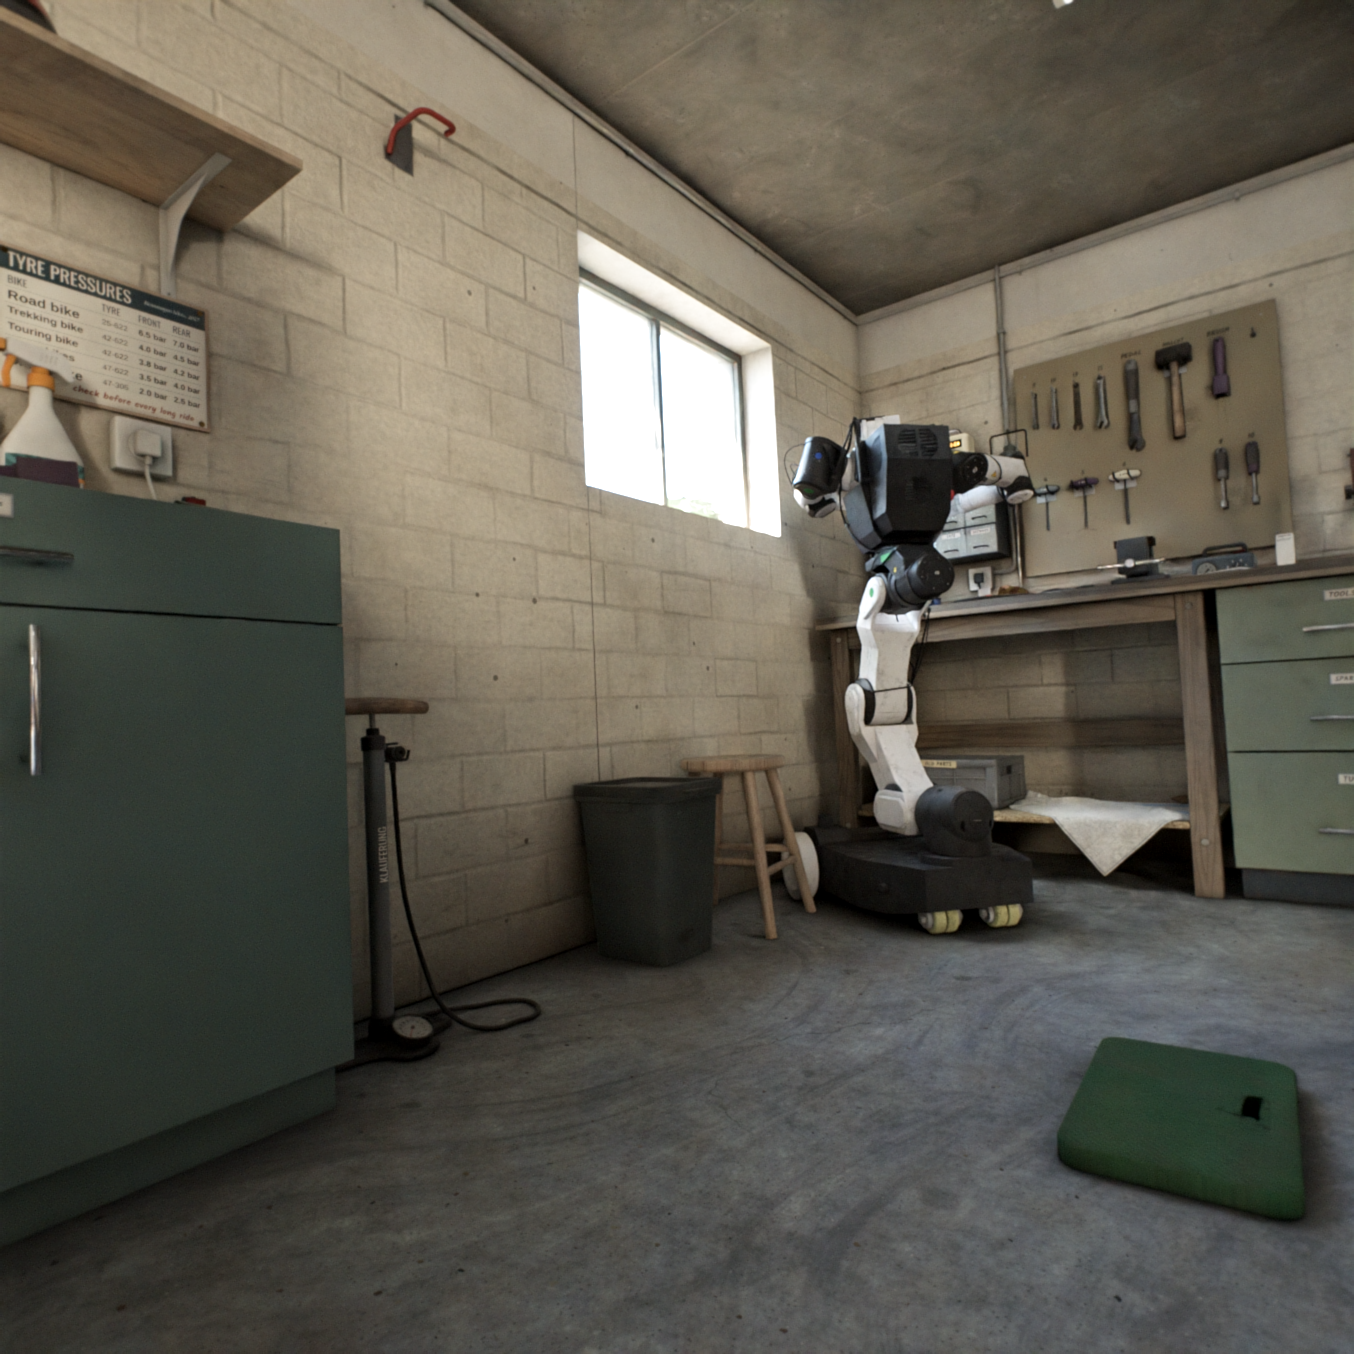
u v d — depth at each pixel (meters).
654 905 1.952
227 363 1.543
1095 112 2.482
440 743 1.856
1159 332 2.968
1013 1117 1.174
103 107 1.230
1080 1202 0.969
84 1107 1.000
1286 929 2.037
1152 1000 1.601
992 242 3.159
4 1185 0.937
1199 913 2.220
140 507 1.087
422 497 1.859
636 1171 1.076
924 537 2.429
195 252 1.511
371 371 1.778
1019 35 2.182
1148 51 2.255
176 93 1.502
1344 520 2.676
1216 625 2.758
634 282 2.610
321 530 1.281
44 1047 0.973
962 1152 1.088
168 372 1.456
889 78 2.312
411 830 1.785
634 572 2.411
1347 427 2.674
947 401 3.459
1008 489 2.656
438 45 1.972
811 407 3.320
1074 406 3.135
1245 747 2.315
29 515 0.993
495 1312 0.829
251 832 1.172
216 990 1.123
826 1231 0.935
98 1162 1.050
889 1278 0.854
